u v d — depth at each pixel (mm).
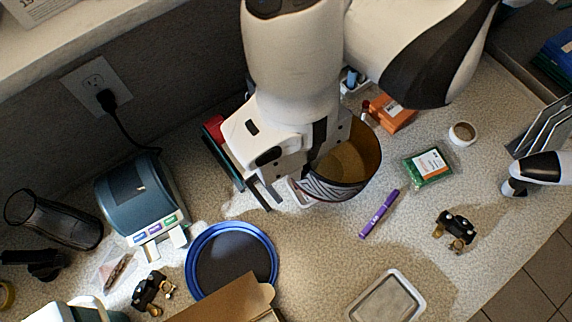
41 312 406
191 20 577
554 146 671
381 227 661
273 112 314
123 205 565
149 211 585
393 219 668
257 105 349
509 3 519
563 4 891
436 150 722
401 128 762
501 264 618
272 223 671
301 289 613
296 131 328
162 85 657
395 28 257
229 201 694
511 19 870
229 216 680
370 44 274
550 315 1306
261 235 645
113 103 567
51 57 251
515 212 664
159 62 607
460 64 245
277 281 621
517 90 806
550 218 655
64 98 534
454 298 595
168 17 544
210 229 647
